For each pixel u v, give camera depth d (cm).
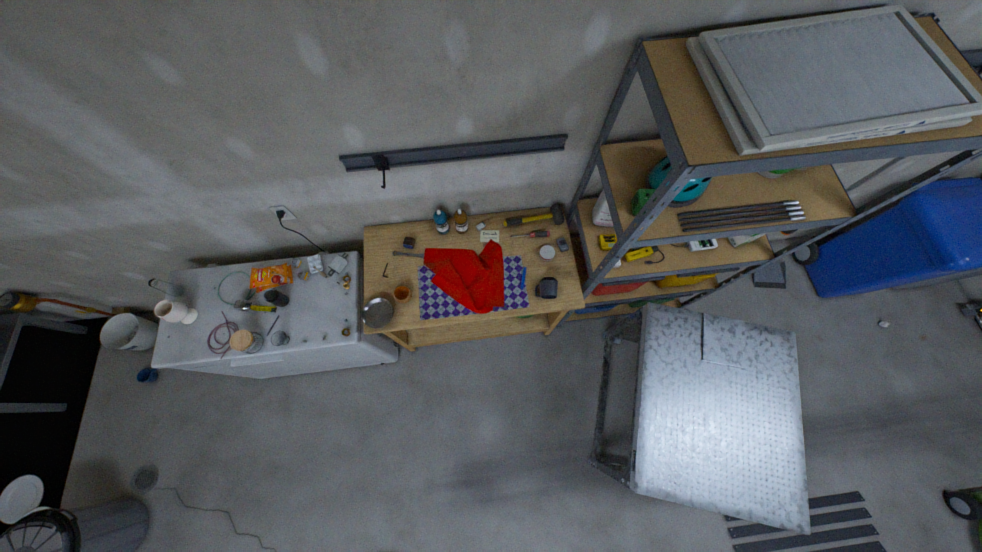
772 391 167.2
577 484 223.3
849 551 210.5
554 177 164.4
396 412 237.6
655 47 99.9
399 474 225.0
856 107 88.6
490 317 167.9
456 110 120.6
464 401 240.1
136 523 207.5
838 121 87.6
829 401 240.7
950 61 93.1
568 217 192.9
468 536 213.7
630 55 108.9
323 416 236.6
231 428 233.9
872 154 90.8
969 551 211.8
